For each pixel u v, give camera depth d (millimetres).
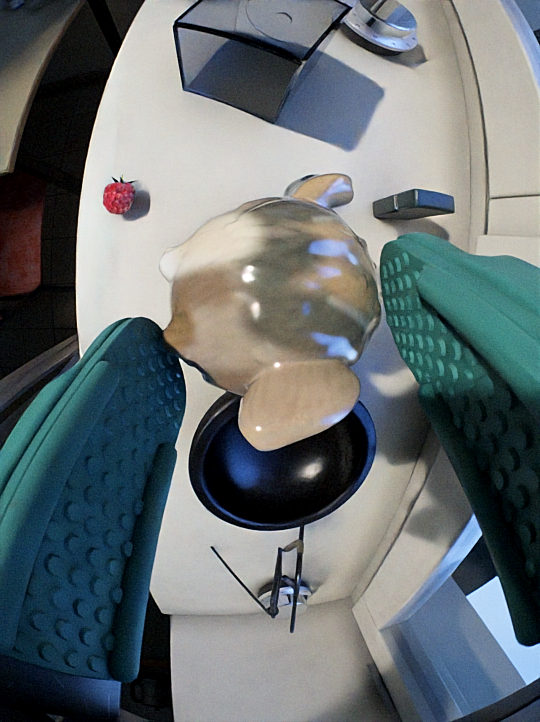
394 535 309
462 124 177
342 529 300
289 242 52
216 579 294
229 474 201
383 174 185
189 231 175
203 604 315
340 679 227
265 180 173
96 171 145
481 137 170
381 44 125
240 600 324
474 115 167
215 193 170
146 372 58
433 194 140
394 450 272
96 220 157
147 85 129
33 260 555
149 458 50
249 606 335
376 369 236
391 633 245
